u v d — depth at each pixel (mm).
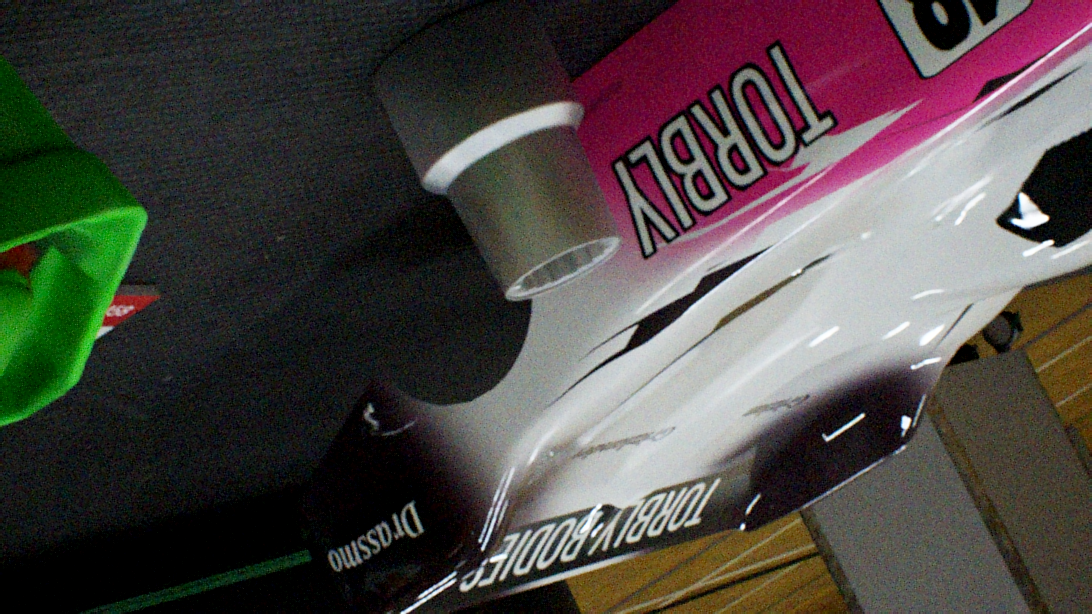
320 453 750
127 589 723
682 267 539
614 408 576
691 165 534
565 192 483
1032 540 5721
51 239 344
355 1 460
